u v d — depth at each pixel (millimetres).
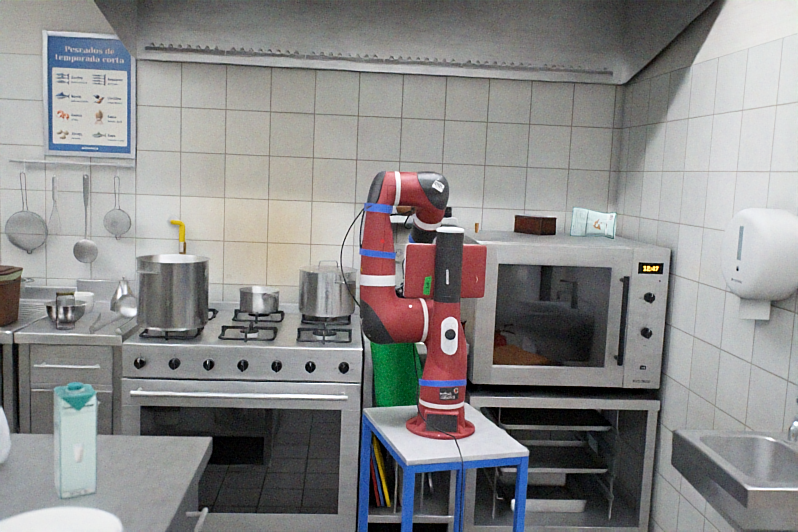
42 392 2909
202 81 3464
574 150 3618
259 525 2952
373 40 3454
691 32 2917
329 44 3443
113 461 1666
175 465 1659
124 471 1615
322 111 3516
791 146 2239
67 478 1470
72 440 1466
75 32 3391
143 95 3454
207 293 3004
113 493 1506
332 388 2909
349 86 3511
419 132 3558
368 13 3439
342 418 2925
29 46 3396
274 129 3511
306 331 3190
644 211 3311
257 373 2897
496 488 3177
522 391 3078
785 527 1759
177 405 2876
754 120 2446
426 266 2276
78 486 1483
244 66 3469
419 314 2295
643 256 2967
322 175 3550
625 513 3224
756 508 1749
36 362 2894
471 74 3502
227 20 3401
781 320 2259
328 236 3585
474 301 2986
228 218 3543
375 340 2297
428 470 2087
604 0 3504
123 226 3431
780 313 2265
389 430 2293
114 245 3523
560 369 2996
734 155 2564
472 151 3586
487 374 2977
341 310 3317
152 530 1362
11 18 3378
